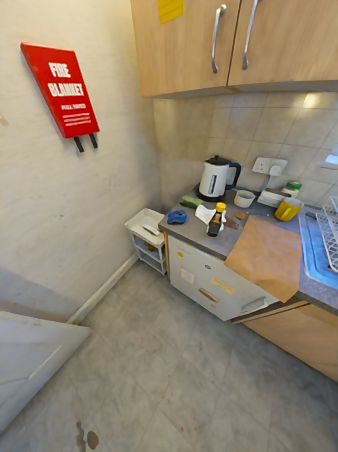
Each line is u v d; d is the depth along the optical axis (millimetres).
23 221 515
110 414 660
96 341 933
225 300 707
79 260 830
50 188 555
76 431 611
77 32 409
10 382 550
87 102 510
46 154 497
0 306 537
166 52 412
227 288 608
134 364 829
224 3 275
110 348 899
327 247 454
